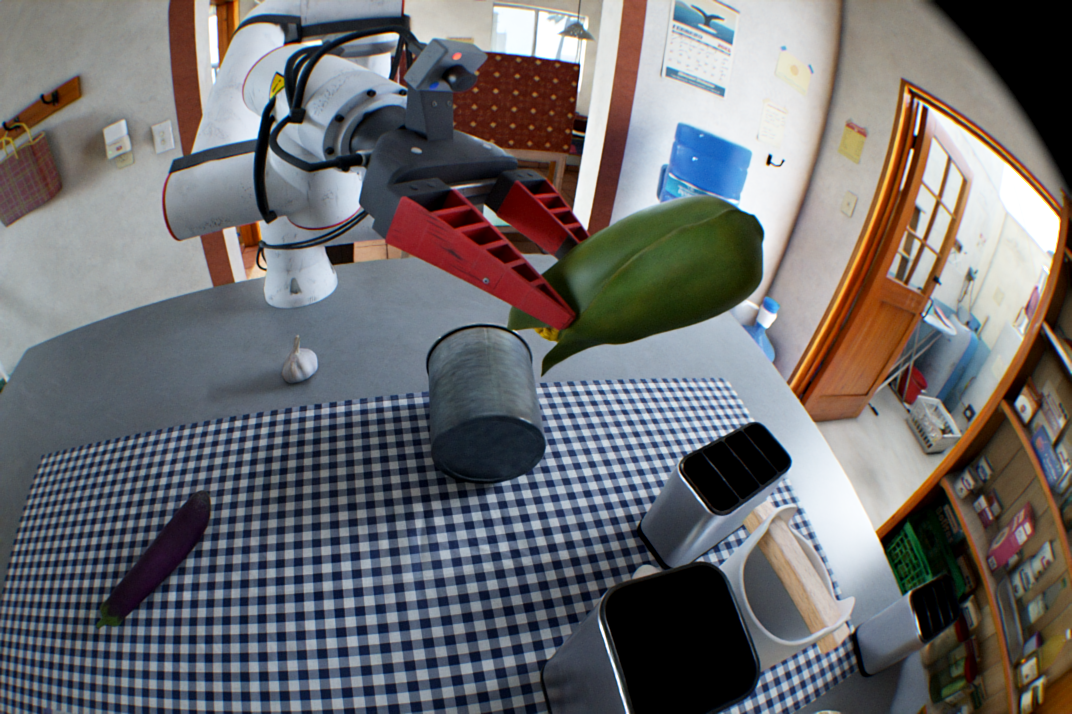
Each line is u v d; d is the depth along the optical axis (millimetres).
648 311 186
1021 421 408
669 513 478
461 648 460
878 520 1663
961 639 614
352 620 473
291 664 439
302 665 439
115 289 1301
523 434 503
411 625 473
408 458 601
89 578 466
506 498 571
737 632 285
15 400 671
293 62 195
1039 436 321
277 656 442
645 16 756
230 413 641
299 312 795
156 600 463
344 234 722
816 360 1651
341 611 478
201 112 890
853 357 1632
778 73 826
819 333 1524
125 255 1208
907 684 386
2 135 519
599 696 292
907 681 389
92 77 585
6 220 770
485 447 520
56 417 637
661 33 808
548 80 1754
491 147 239
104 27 434
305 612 474
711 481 457
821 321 1491
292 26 345
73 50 439
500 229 2603
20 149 575
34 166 671
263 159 272
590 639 302
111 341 768
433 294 833
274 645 449
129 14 445
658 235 162
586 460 611
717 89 967
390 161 195
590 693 308
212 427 623
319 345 735
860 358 1646
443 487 577
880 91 539
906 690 381
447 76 181
